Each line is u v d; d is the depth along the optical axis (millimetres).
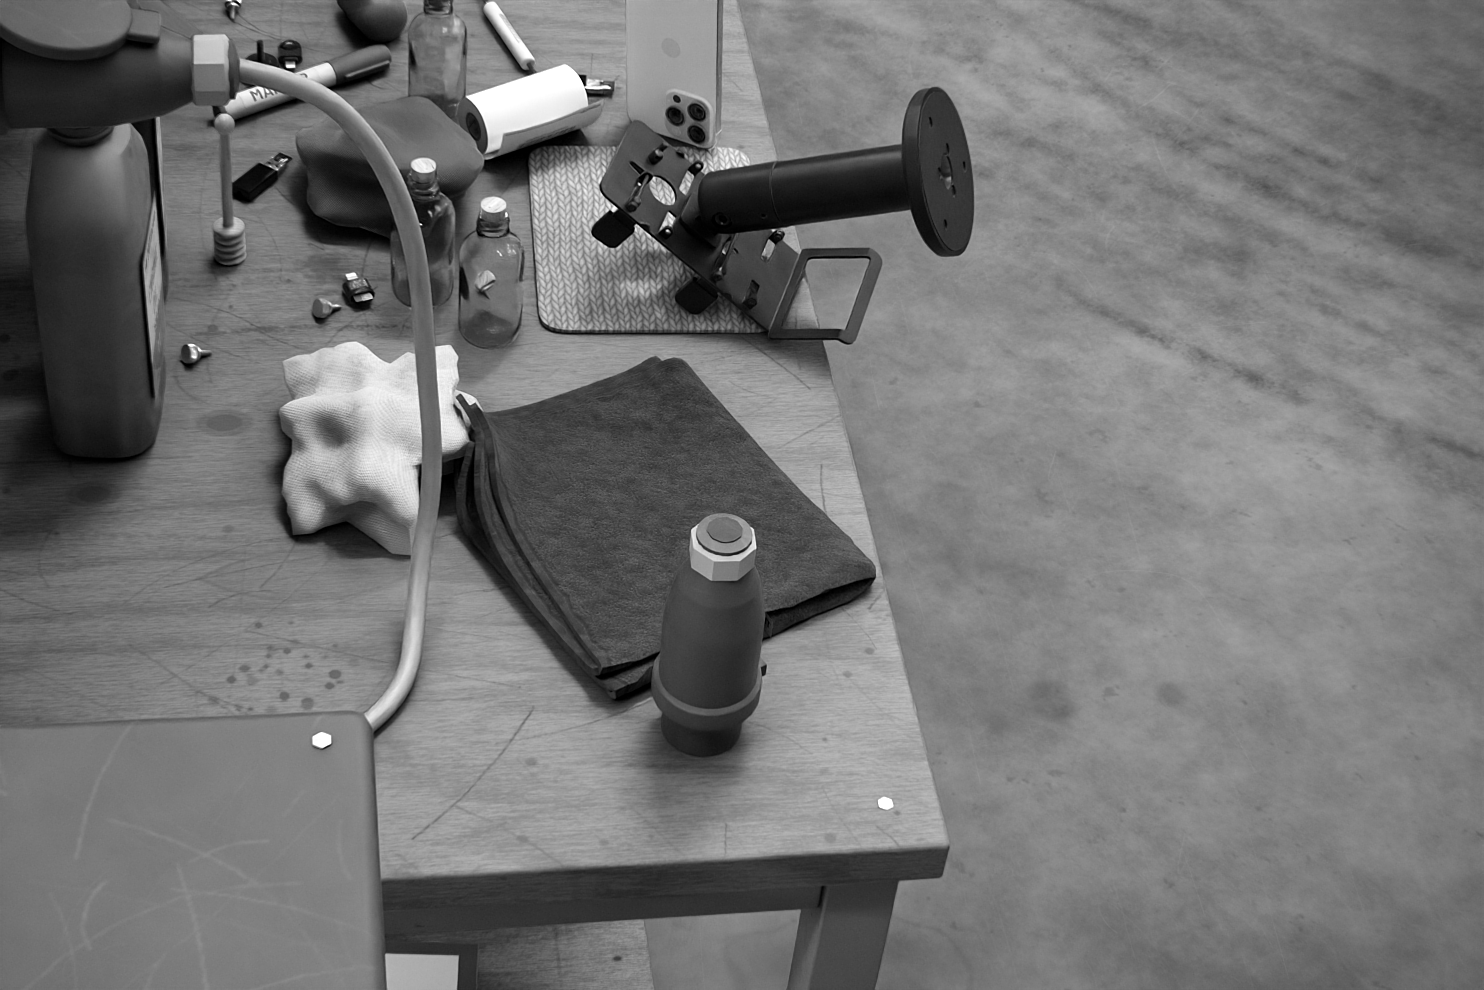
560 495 1456
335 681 1360
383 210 1623
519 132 1675
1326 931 2355
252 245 1623
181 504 1447
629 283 1622
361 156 1613
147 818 941
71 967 890
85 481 1454
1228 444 2847
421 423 1347
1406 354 2994
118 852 929
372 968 903
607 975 2015
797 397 1561
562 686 1372
